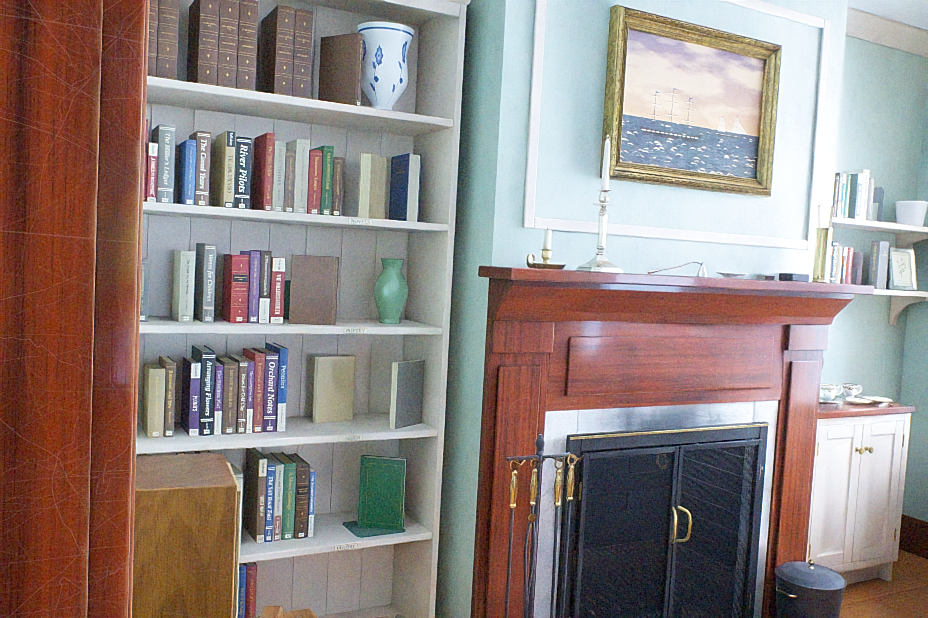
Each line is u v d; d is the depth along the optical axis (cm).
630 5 261.5
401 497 256.4
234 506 115.1
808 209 307.6
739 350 293.2
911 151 401.4
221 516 114.5
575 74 253.7
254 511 242.2
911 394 406.8
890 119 392.1
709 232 283.6
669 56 268.6
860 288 297.7
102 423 32.5
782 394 307.1
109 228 32.1
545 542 261.8
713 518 290.2
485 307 247.8
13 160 29.8
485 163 249.5
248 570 237.2
